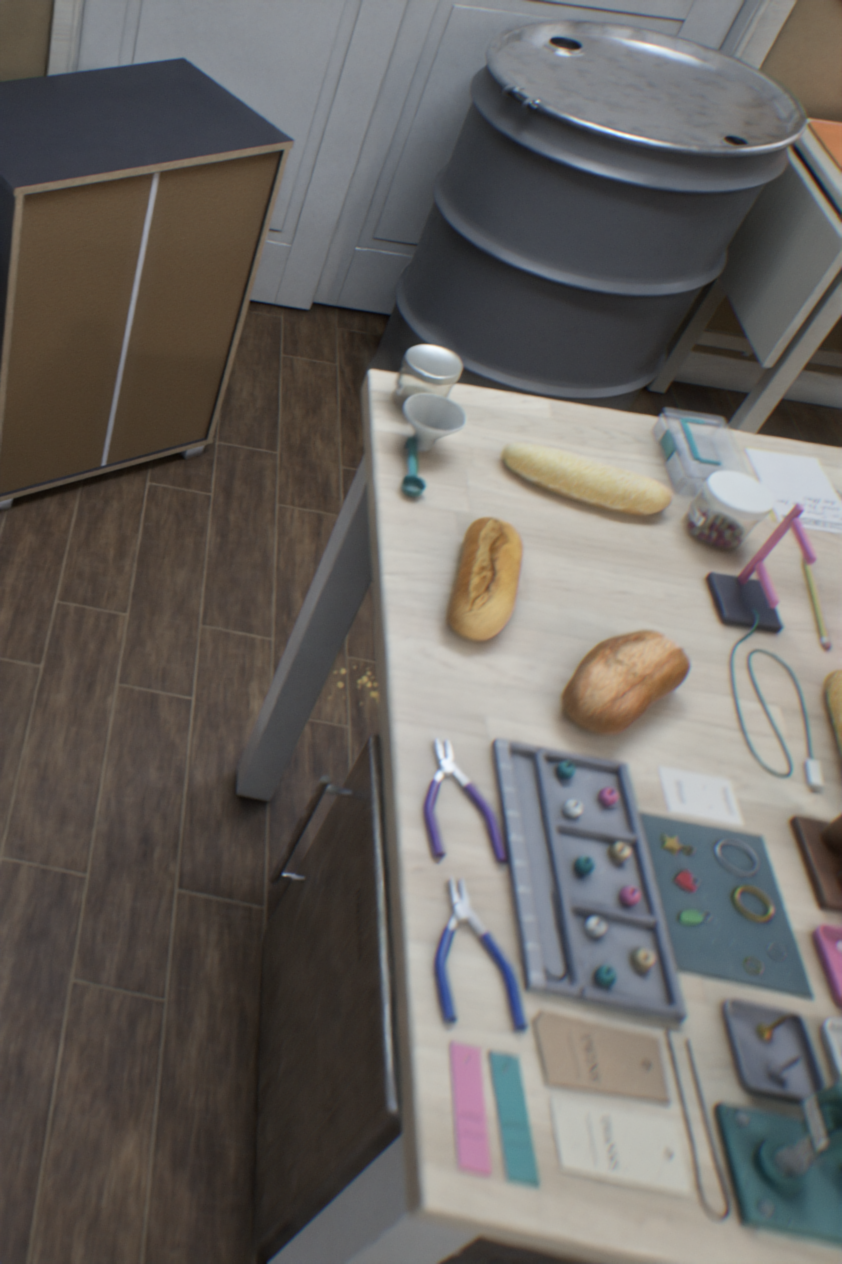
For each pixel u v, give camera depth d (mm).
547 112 2180
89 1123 1632
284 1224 1378
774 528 1293
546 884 944
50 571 2403
